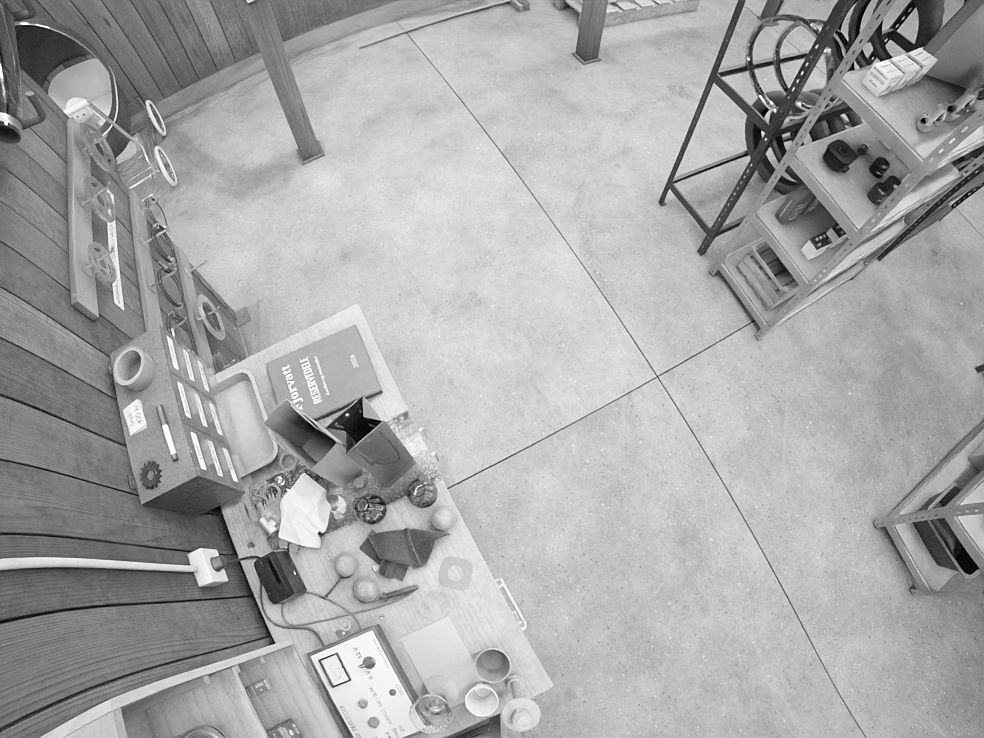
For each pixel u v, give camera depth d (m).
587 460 2.264
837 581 2.024
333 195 2.800
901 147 1.276
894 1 1.099
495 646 1.189
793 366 2.426
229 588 1.149
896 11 3.814
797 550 2.091
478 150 2.915
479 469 2.250
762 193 1.989
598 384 2.393
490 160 2.885
